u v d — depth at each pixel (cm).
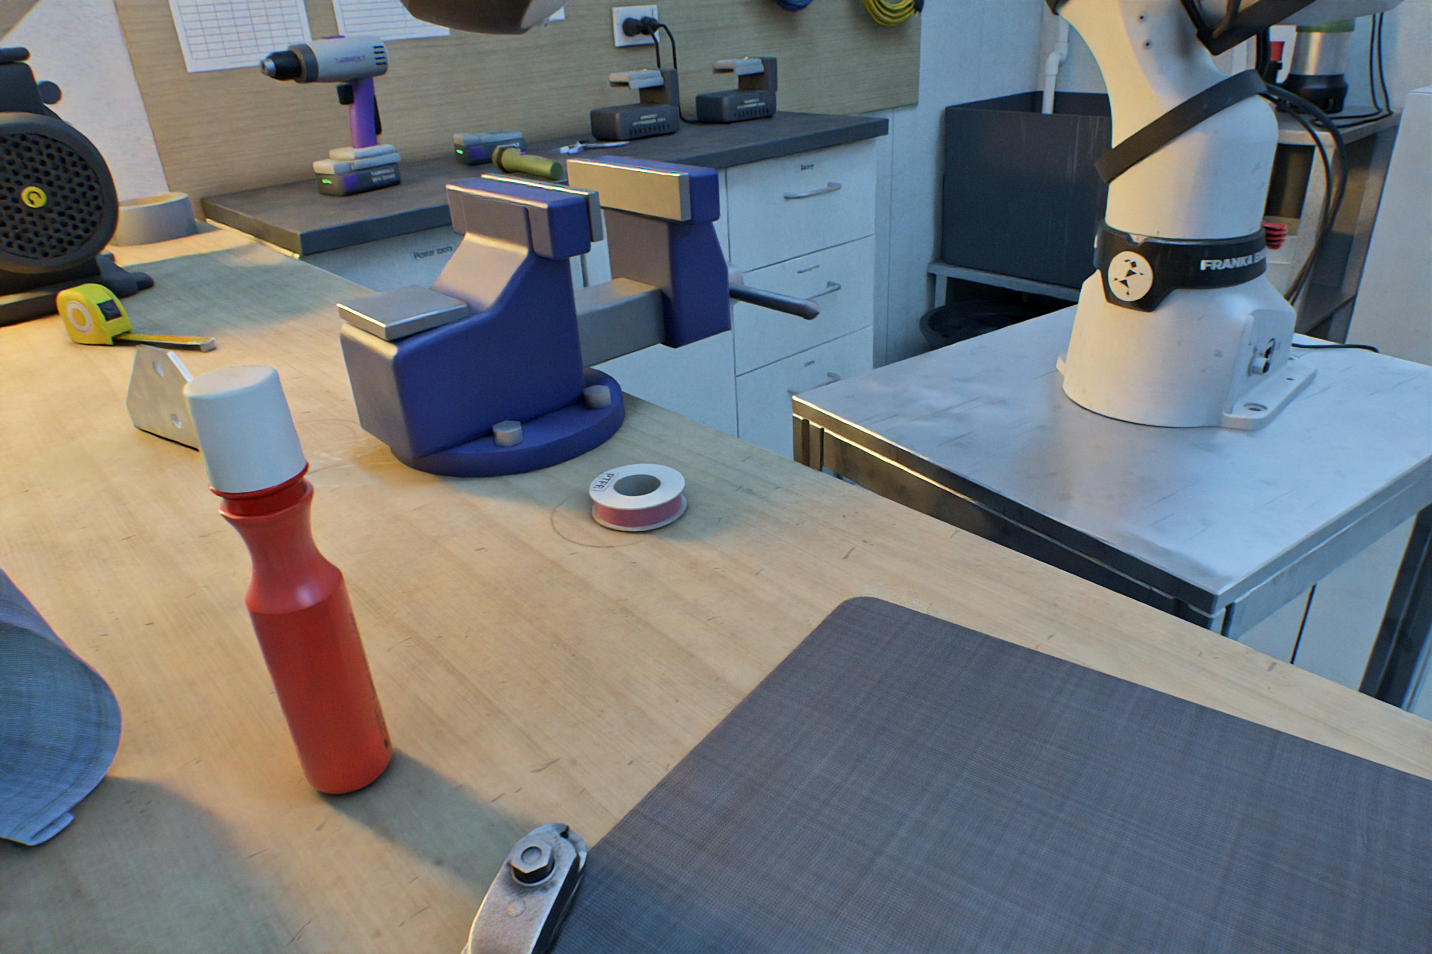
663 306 66.2
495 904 27.6
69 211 87.1
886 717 36.0
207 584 47.5
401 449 56.1
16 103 87.6
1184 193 66.2
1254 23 61.2
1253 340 71.5
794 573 45.6
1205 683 37.0
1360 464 65.5
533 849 28.6
